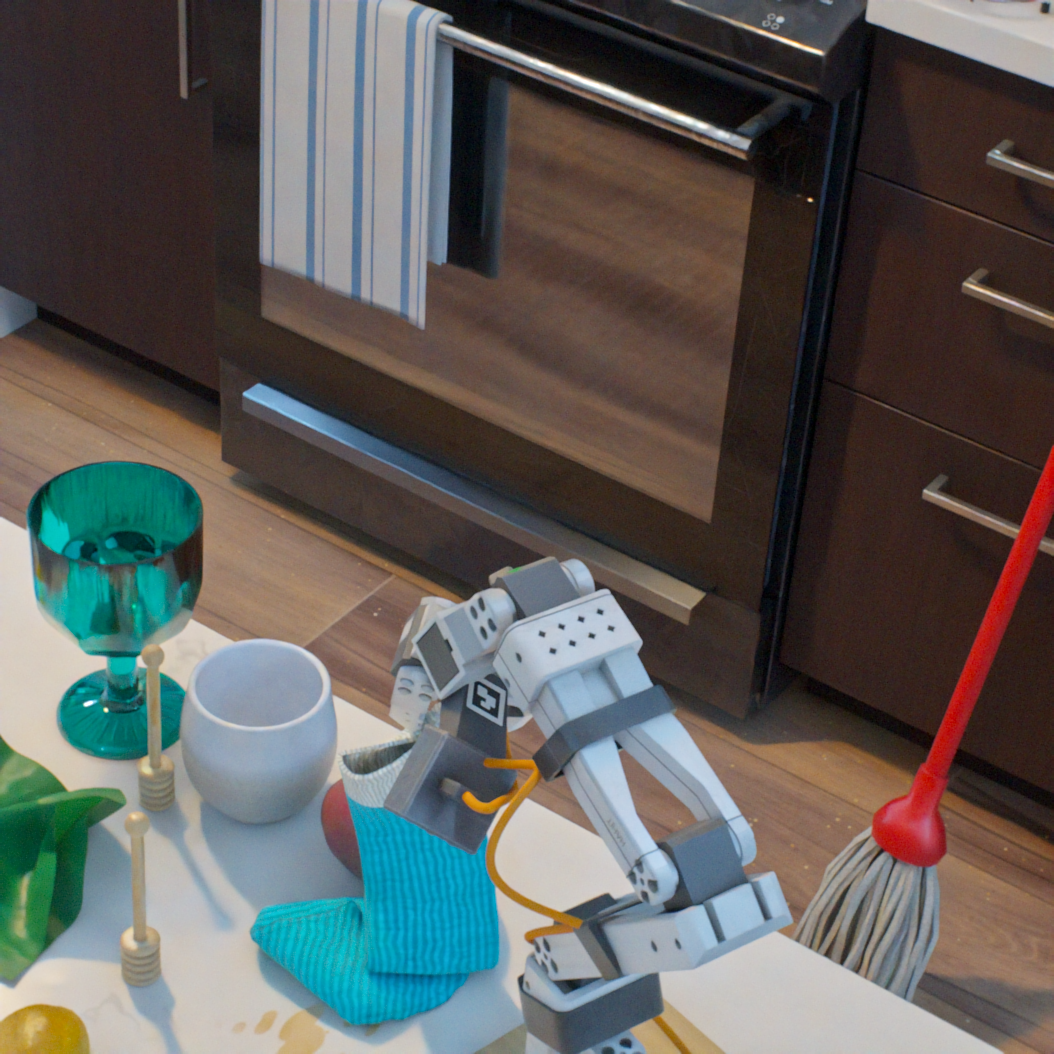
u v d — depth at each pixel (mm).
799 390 2620
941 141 2387
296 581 3049
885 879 2459
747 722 2898
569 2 2463
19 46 3084
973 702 2397
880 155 2434
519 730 2864
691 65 2450
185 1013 1306
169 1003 1310
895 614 2695
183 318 3145
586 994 1168
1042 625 2587
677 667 2861
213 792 1387
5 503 3134
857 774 2841
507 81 2594
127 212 3112
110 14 2965
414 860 1318
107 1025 1296
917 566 2647
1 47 3105
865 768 2849
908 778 2841
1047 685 2620
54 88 3083
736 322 2568
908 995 2488
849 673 2774
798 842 2750
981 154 2368
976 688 2389
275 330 2979
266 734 1360
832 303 2561
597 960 1112
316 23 2619
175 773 1444
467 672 1131
